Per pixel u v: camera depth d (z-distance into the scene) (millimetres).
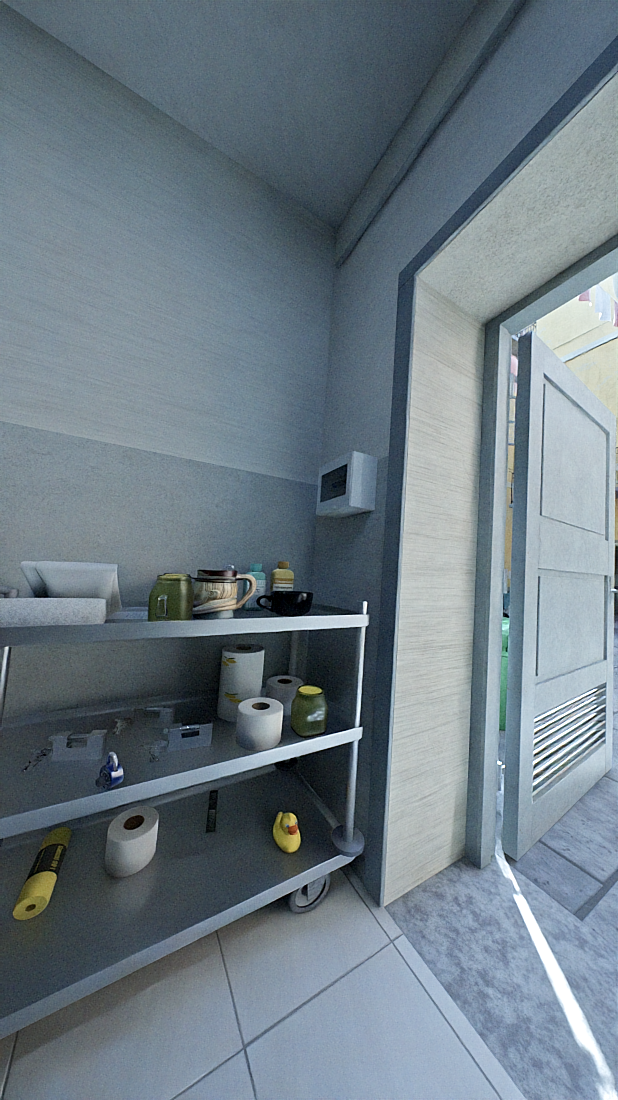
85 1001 562
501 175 641
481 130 708
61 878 659
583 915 746
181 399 965
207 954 638
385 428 897
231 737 723
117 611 703
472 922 719
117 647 871
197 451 985
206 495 996
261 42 823
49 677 798
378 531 883
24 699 774
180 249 972
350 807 746
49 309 812
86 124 859
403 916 725
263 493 1090
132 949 542
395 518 813
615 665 3117
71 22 805
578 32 551
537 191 650
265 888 656
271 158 1053
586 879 836
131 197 909
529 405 957
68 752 613
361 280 1076
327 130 981
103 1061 495
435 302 877
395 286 917
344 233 1209
